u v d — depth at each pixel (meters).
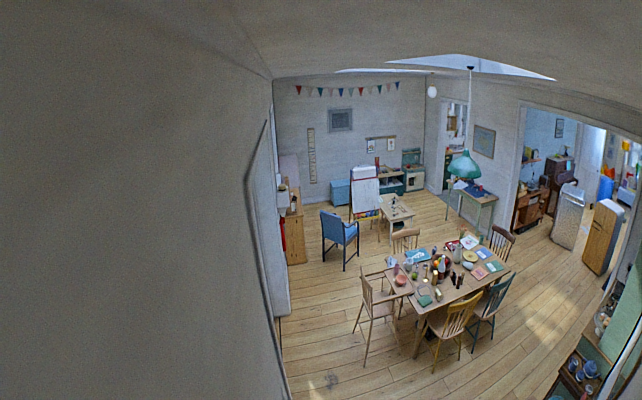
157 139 0.254
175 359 0.225
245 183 0.888
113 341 0.128
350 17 0.646
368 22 0.708
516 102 3.347
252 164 1.080
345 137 6.054
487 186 4.341
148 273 0.206
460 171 2.221
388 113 6.137
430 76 5.848
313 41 1.027
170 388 0.196
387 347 2.699
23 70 0.051
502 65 2.290
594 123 1.915
